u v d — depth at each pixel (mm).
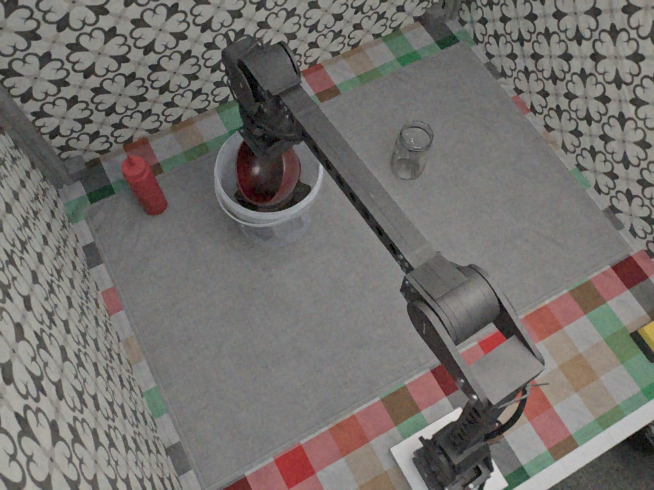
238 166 1017
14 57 945
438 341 570
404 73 1368
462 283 574
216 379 1084
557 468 1039
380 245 1196
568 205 1241
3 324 586
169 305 1137
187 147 1279
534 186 1257
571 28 1110
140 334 1114
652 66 984
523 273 1178
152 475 858
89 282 1090
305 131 682
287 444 1042
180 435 1044
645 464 1871
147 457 881
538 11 1169
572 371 1104
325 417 1061
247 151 1018
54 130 1130
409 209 1229
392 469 1030
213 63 1194
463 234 1209
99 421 737
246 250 1185
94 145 1226
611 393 1090
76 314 884
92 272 1161
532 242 1205
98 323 998
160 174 1250
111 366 939
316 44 1310
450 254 1191
